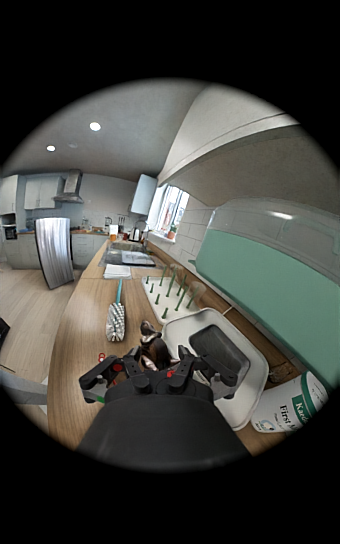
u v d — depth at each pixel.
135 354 0.099
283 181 0.071
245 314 0.302
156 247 1.053
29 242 0.760
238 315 0.316
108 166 0.952
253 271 0.059
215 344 0.203
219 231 0.082
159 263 0.830
